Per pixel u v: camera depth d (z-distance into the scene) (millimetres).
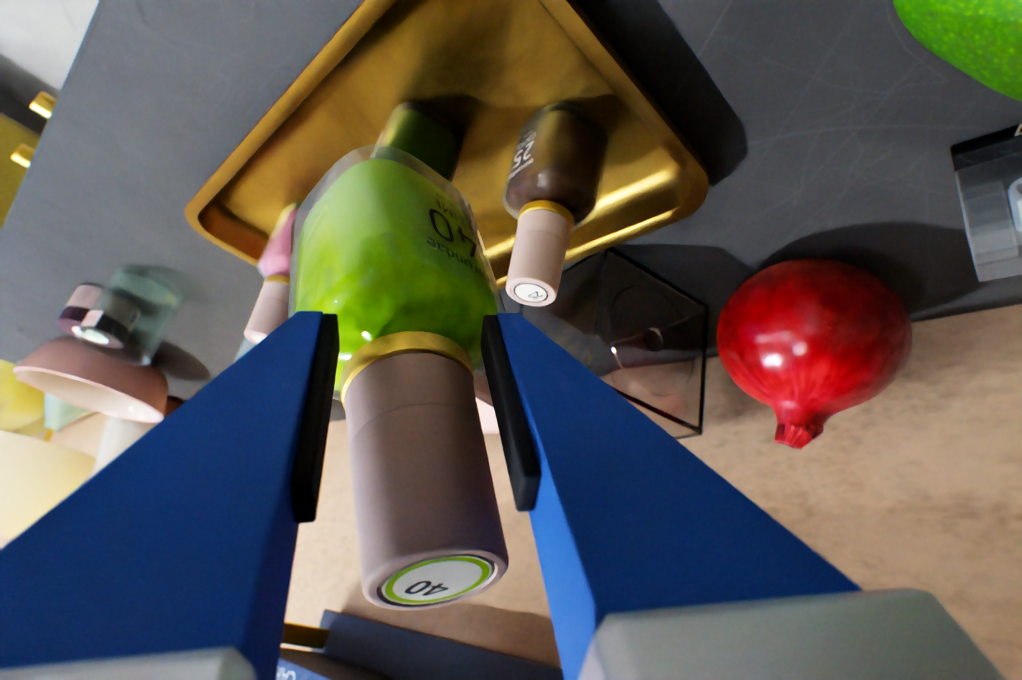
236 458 53
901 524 268
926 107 195
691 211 232
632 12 186
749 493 322
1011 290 265
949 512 258
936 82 187
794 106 204
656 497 54
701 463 59
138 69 251
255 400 61
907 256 259
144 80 256
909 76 187
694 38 190
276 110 228
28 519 1132
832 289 235
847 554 277
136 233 379
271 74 238
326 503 626
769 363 246
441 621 435
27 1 1311
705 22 184
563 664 51
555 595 54
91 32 238
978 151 199
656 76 204
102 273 445
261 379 65
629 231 250
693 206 229
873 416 297
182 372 635
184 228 361
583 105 217
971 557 247
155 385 574
